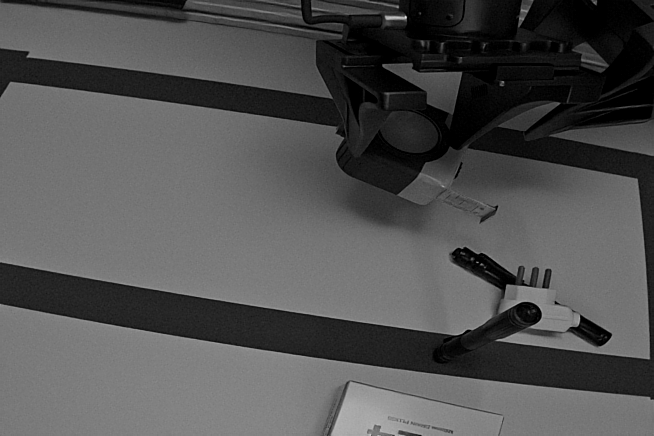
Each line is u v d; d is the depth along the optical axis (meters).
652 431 0.417
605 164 0.541
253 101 0.525
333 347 0.424
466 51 0.267
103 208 0.456
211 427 0.385
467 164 0.520
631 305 0.470
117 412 0.382
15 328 0.401
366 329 0.434
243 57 0.551
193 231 0.456
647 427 0.418
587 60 0.568
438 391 0.416
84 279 0.426
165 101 0.514
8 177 0.459
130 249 0.442
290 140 0.509
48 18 0.550
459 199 0.401
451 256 0.472
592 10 0.356
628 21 0.317
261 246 0.457
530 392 0.423
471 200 0.398
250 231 0.462
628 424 0.418
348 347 0.425
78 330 0.407
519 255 0.480
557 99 0.290
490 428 0.373
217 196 0.474
